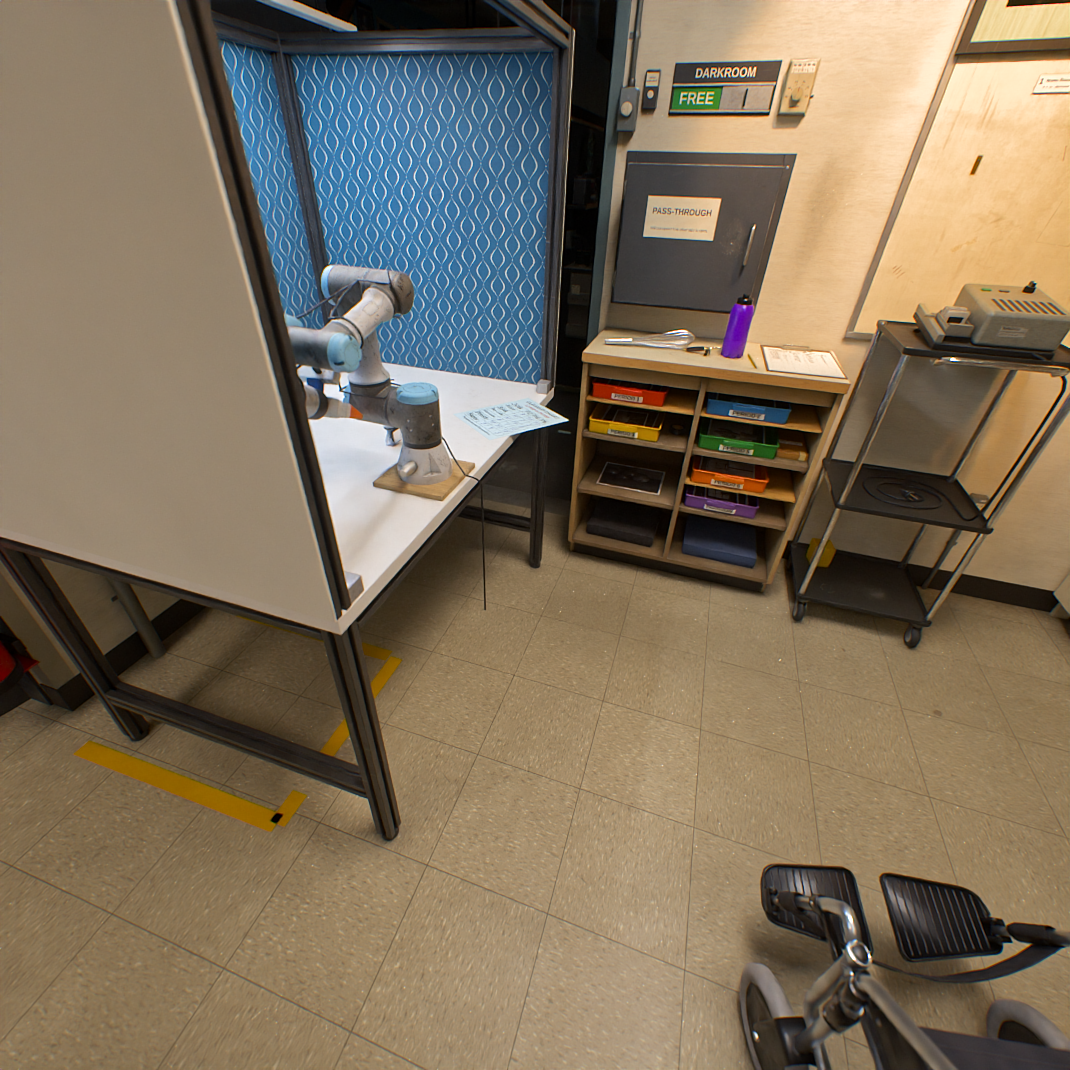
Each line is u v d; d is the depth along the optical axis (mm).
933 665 1836
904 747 1565
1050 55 1344
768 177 1526
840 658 1847
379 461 1306
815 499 2140
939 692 1740
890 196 1580
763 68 1518
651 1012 1053
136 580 1000
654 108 1630
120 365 678
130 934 1135
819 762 1514
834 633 1949
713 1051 1012
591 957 1121
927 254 1614
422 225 1657
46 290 648
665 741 1551
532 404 1664
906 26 1398
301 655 1778
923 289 1661
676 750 1528
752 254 1636
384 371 1140
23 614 1402
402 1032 1018
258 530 771
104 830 1304
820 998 851
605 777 1452
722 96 1572
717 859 1289
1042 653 1904
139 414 717
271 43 1461
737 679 1753
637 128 1681
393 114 1519
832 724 1621
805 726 1611
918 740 1587
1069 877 1292
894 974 1120
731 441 1787
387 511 1117
